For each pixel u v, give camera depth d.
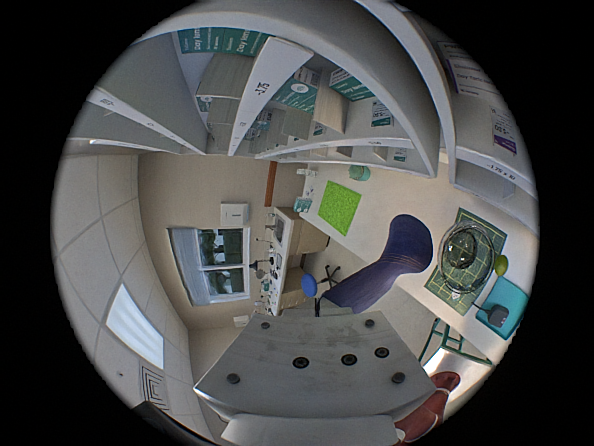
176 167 1.150
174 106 0.130
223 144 0.460
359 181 0.596
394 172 0.436
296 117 0.245
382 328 0.062
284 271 1.770
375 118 0.125
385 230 0.494
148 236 1.199
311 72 0.126
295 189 2.011
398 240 0.223
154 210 1.163
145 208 1.079
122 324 0.338
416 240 0.218
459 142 0.051
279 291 1.902
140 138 0.167
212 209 1.570
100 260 0.307
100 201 0.323
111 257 0.463
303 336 0.069
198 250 1.617
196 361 1.425
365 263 1.509
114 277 0.454
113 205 0.513
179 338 1.433
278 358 0.051
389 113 0.106
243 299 2.381
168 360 0.759
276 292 2.016
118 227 0.606
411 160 0.206
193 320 2.003
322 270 2.226
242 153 0.701
